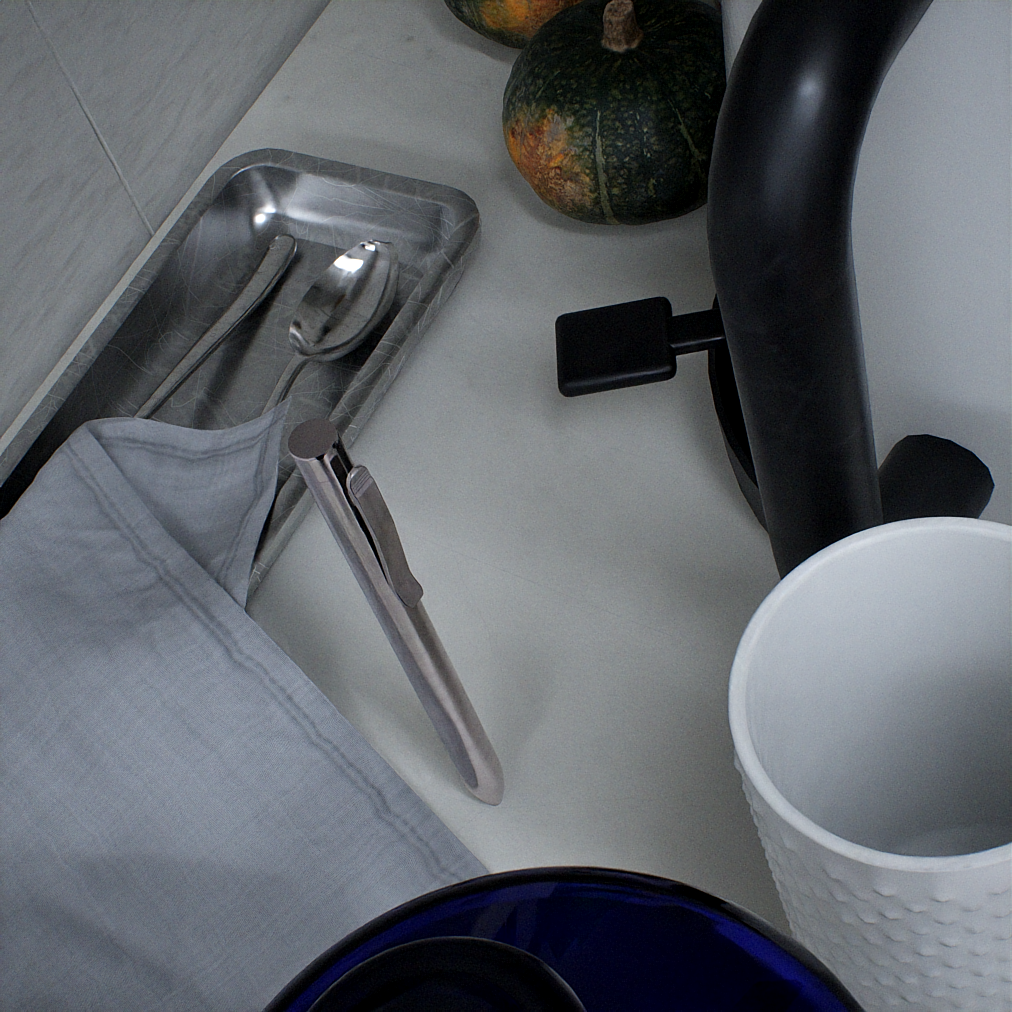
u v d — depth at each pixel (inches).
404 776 20.71
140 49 25.43
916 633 16.16
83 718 21.09
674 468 22.13
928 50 15.46
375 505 16.34
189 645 21.06
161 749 20.94
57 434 23.69
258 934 19.98
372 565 16.98
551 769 20.36
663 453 22.29
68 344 25.67
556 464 22.55
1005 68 15.34
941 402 18.08
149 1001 19.69
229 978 19.77
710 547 21.43
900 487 17.97
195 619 21.21
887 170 16.52
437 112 26.30
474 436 23.06
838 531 15.90
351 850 20.27
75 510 22.73
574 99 23.00
